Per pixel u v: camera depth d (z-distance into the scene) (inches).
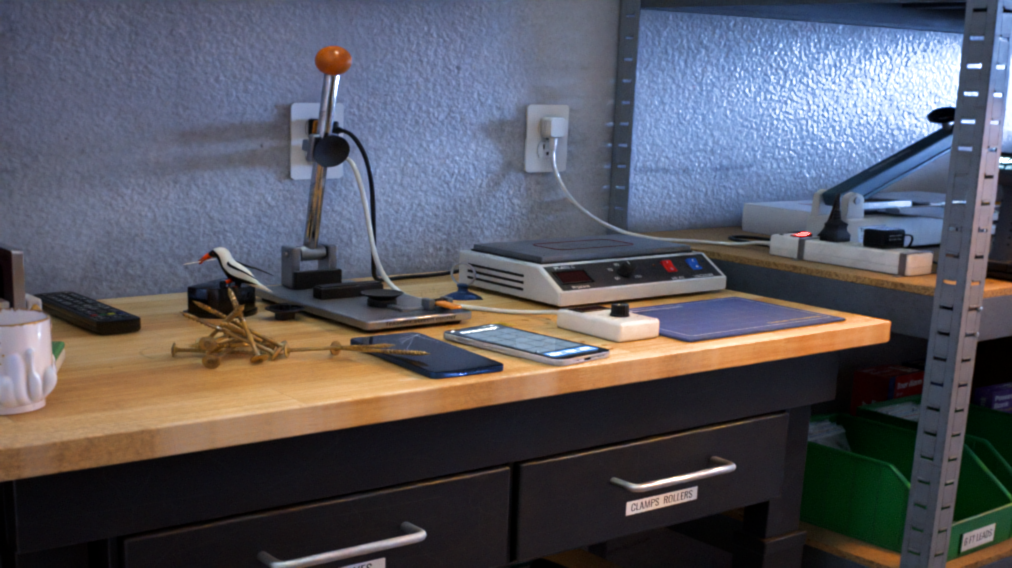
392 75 67.07
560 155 74.59
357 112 66.32
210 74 61.14
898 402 80.02
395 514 46.65
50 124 57.16
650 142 78.76
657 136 79.00
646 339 54.35
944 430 61.44
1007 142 101.29
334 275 61.55
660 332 55.14
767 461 58.51
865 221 71.51
